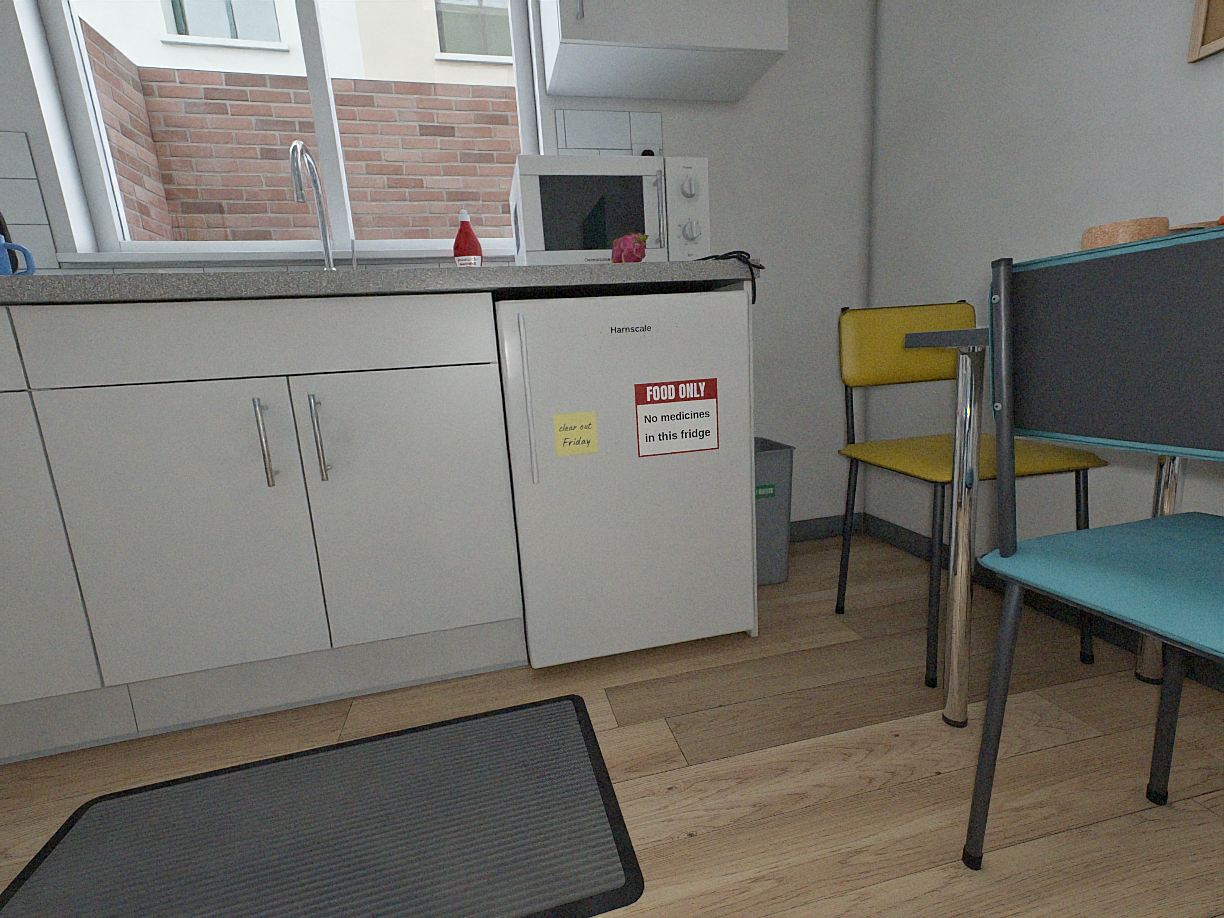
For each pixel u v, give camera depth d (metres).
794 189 1.895
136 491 1.087
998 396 0.663
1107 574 0.616
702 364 1.261
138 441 1.075
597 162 1.335
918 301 1.797
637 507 1.281
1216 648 0.509
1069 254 0.579
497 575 1.273
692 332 1.244
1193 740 1.027
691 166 1.386
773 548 1.732
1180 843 0.832
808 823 0.891
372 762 1.080
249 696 1.257
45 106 1.442
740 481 1.329
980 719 1.104
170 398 1.075
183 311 1.057
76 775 1.120
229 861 0.889
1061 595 0.626
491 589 1.276
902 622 1.485
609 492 1.260
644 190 1.370
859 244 1.980
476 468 1.224
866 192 1.955
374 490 1.184
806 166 1.891
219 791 1.037
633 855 0.851
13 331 1.010
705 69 1.586
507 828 0.909
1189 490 1.165
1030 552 0.688
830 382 2.042
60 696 1.175
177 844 0.929
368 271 1.079
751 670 1.308
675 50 1.475
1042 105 1.373
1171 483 1.111
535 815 0.930
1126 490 1.275
